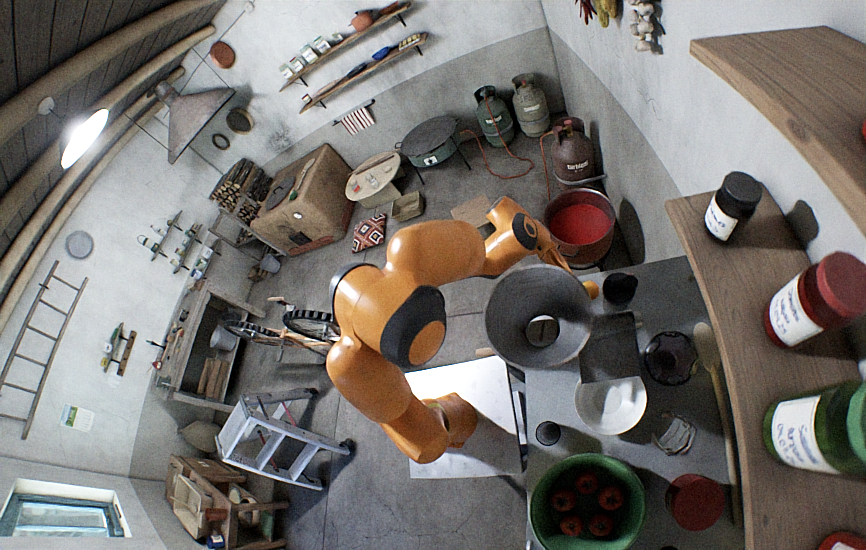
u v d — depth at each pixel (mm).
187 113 1732
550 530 535
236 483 1990
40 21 283
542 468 664
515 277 628
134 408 1870
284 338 1659
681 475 476
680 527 405
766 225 325
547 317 889
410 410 556
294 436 1486
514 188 2299
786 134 131
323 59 1990
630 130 1053
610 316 594
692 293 686
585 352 645
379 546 1315
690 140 602
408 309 353
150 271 2372
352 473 1668
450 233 435
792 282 217
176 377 1961
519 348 592
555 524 557
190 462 1814
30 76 376
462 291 2038
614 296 672
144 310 2239
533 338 648
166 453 2005
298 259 3328
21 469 689
